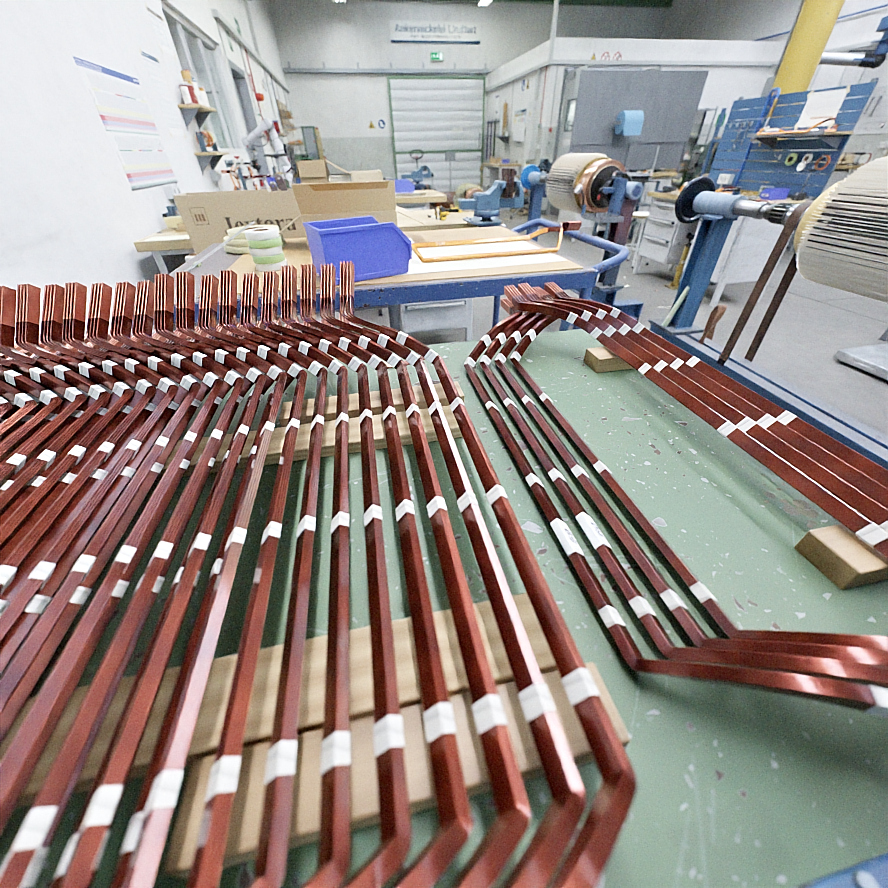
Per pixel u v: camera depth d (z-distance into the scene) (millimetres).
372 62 9038
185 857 167
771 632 236
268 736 208
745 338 2863
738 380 1787
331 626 221
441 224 2161
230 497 374
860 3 6089
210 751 205
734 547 315
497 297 1801
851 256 1206
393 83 9287
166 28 2810
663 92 4928
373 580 243
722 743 213
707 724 220
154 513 294
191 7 3397
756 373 1753
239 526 277
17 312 441
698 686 235
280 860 147
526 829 150
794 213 1459
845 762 205
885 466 1282
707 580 292
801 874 174
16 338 440
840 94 2787
